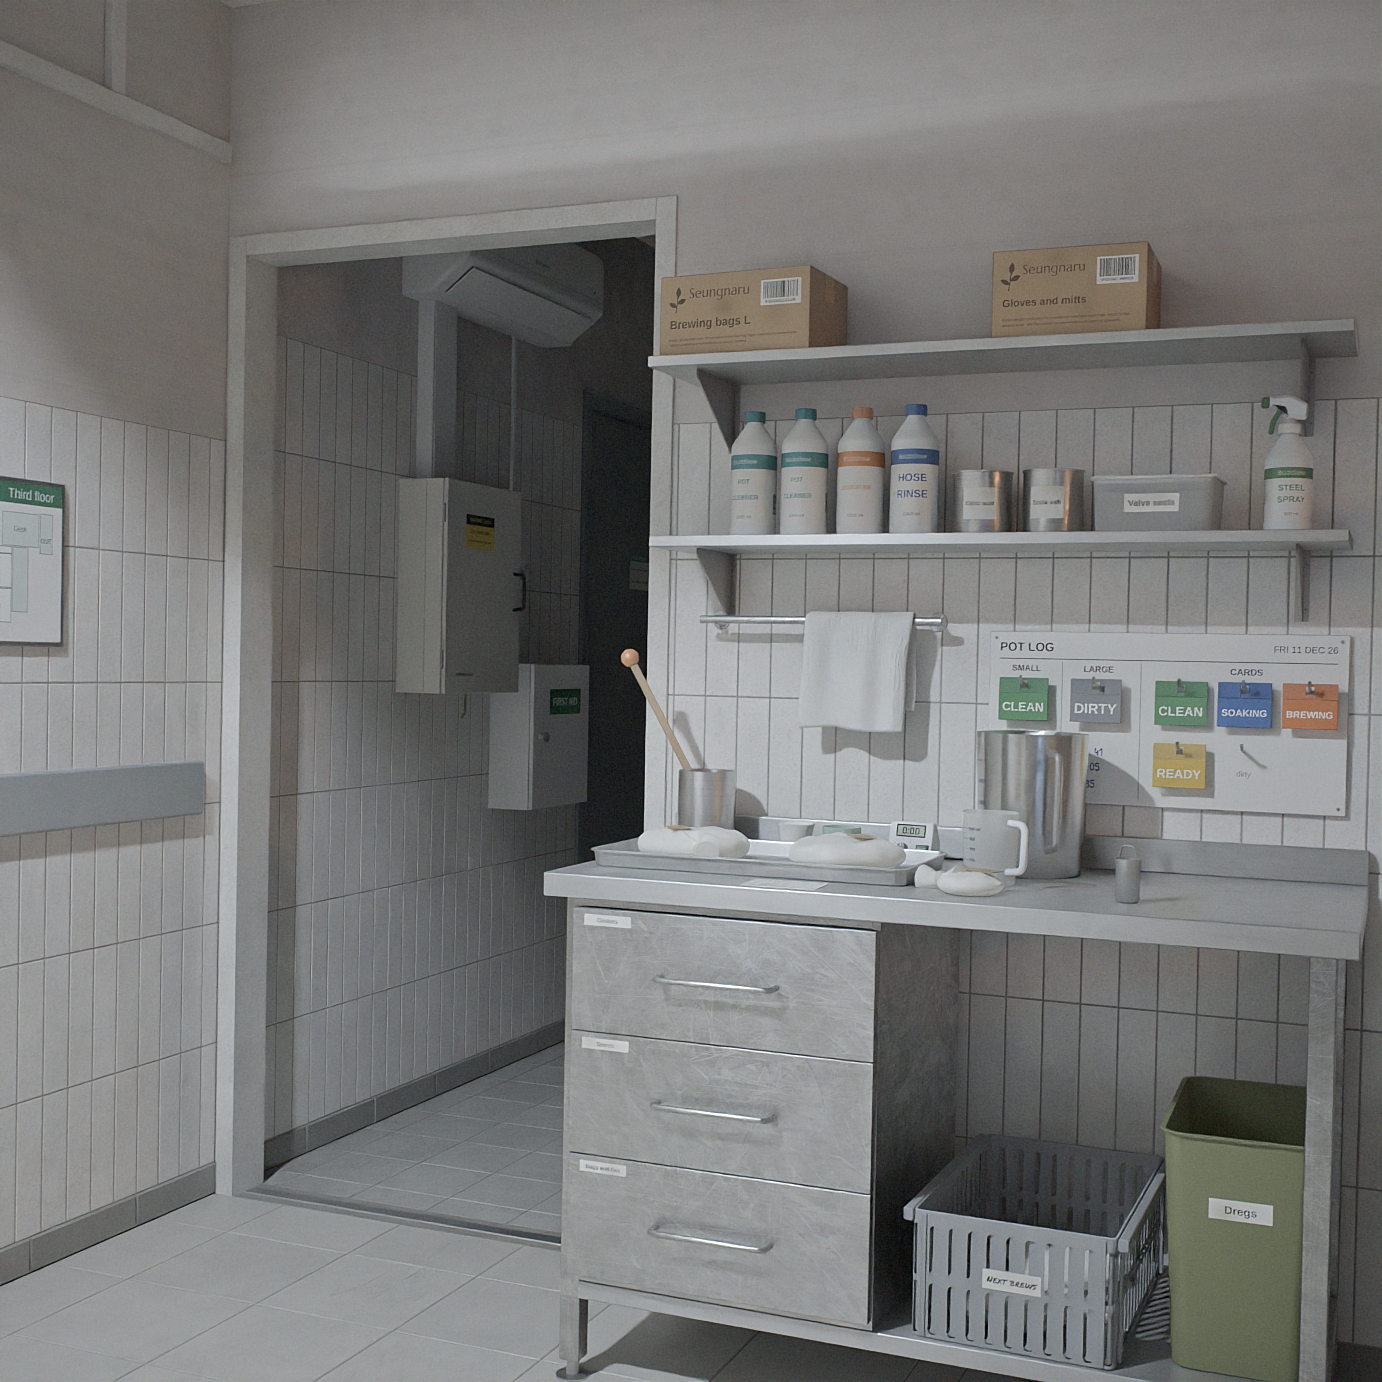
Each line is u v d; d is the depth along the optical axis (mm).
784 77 3295
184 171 3656
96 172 3413
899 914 2622
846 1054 2668
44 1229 3355
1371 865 2904
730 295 3106
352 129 3671
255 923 3862
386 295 4386
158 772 3596
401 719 4504
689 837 2961
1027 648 3113
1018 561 3130
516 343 5004
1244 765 2970
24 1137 3299
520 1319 3137
